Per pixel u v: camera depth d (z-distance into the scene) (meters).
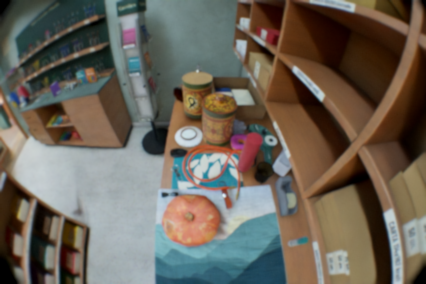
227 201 0.518
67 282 0.400
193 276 0.343
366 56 0.225
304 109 0.430
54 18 0.632
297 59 0.307
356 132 0.139
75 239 0.745
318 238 0.182
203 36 1.262
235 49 0.807
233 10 1.076
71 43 0.967
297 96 0.428
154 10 1.003
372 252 0.097
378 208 0.149
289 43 0.306
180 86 0.873
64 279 0.405
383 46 0.150
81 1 0.665
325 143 0.336
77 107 1.153
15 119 1.151
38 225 0.471
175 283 0.318
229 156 0.623
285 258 0.383
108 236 1.016
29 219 0.328
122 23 0.784
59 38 0.850
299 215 0.496
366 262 0.090
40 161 1.361
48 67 0.941
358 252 0.108
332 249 0.149
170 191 0.551
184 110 0.815
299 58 0.318
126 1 0.653
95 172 1.466
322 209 0.201
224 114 0.573
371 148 0.121
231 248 0.419
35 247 0.318
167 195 0.522
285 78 0.382
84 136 1.464
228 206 0.505
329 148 0.325
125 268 0.841
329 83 0.232
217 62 1.479
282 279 0.326
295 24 0.266
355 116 0.164
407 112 0.087
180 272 0.349
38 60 0.869
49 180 1.216
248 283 0.328
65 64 1.119
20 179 0.997
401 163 0.104
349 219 0.149
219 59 1.455
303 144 0.329
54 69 1.098
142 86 1.221
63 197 1.140
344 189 0.186
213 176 0.610
